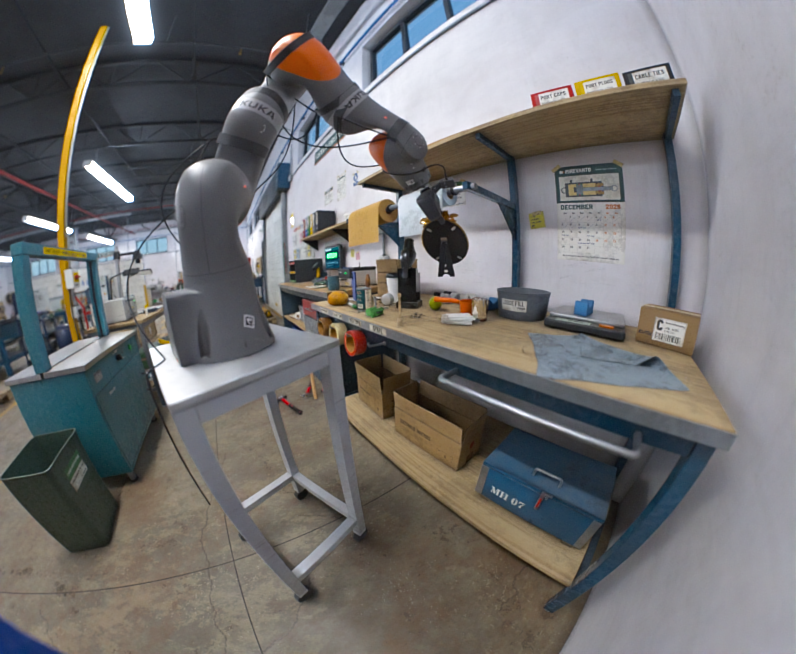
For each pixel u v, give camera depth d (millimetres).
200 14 918
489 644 279
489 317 874
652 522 190
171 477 877
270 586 485
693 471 153
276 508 861
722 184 213
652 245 531
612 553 238
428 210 633
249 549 621
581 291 807
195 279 386
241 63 1955
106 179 2381
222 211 369
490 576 522
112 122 1816
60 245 766
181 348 367
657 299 547
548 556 426
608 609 187
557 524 475
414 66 1176
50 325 3578
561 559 399
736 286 210
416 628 372
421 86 1193
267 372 395
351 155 2030
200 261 378
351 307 1170
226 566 516
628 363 372
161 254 8722
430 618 403
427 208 630
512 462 679
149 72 1358
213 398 309
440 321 817
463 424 1048
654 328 440
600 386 320
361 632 362
